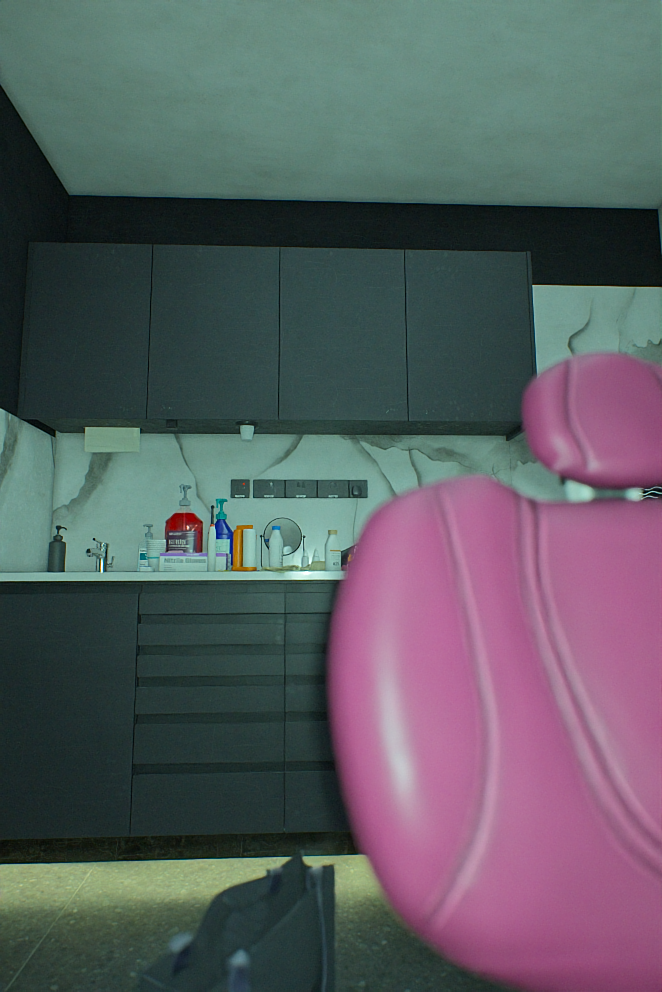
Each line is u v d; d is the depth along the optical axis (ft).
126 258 7.775
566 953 1.387
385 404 7.673
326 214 9.254
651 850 1.516
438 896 1.386
